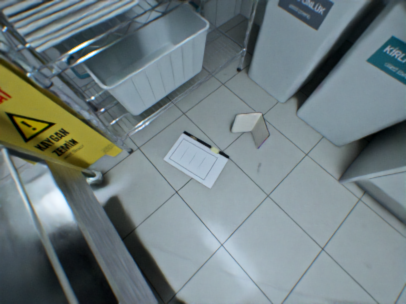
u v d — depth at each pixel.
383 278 0.722
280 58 0.820
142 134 0.934
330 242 0.766
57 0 0.360
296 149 0.916
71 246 0.432
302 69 0.772
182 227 0.779
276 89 0.969
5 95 0.492
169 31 0.890
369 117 0.698
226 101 1.014
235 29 1.224
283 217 0.799
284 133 0.948
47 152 0.657
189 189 0.837
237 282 0.711
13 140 0.565
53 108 0.588
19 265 0.417
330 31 0.600
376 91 0.619
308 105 0.878
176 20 0.800
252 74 1.036
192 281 0.710
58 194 0.475
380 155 0.743
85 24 0.415
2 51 0.324
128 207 0.805
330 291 0.704
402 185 0.621
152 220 0.787
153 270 0.721
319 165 0.889
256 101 1.017
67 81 0.766
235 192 0.835
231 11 1.208
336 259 0.744
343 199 0.831
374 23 0.514
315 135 0.946
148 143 0.917
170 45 0.937
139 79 0.627
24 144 0.592
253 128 0.911
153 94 0.751
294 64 0.785
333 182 0.858
